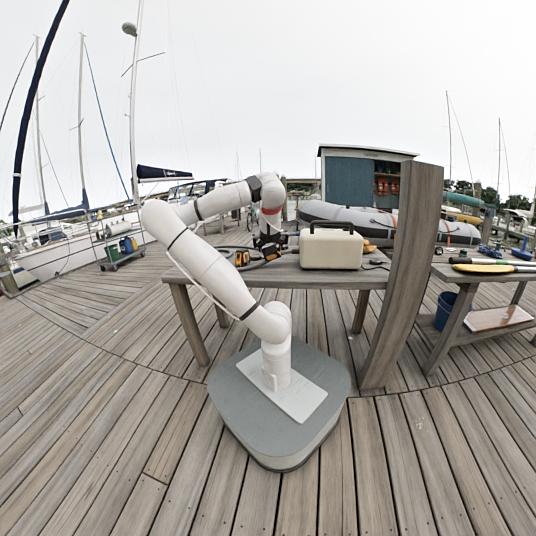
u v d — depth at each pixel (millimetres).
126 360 977
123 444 482
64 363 794
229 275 439
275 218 575
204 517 297
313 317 1459
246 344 1207
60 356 836
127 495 290
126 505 255
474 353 835
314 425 461
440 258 744
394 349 692
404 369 894
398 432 569
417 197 461
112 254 2608
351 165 4333
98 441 444
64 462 285
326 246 708
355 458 509
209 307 1634
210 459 522
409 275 560
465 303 606
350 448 555
